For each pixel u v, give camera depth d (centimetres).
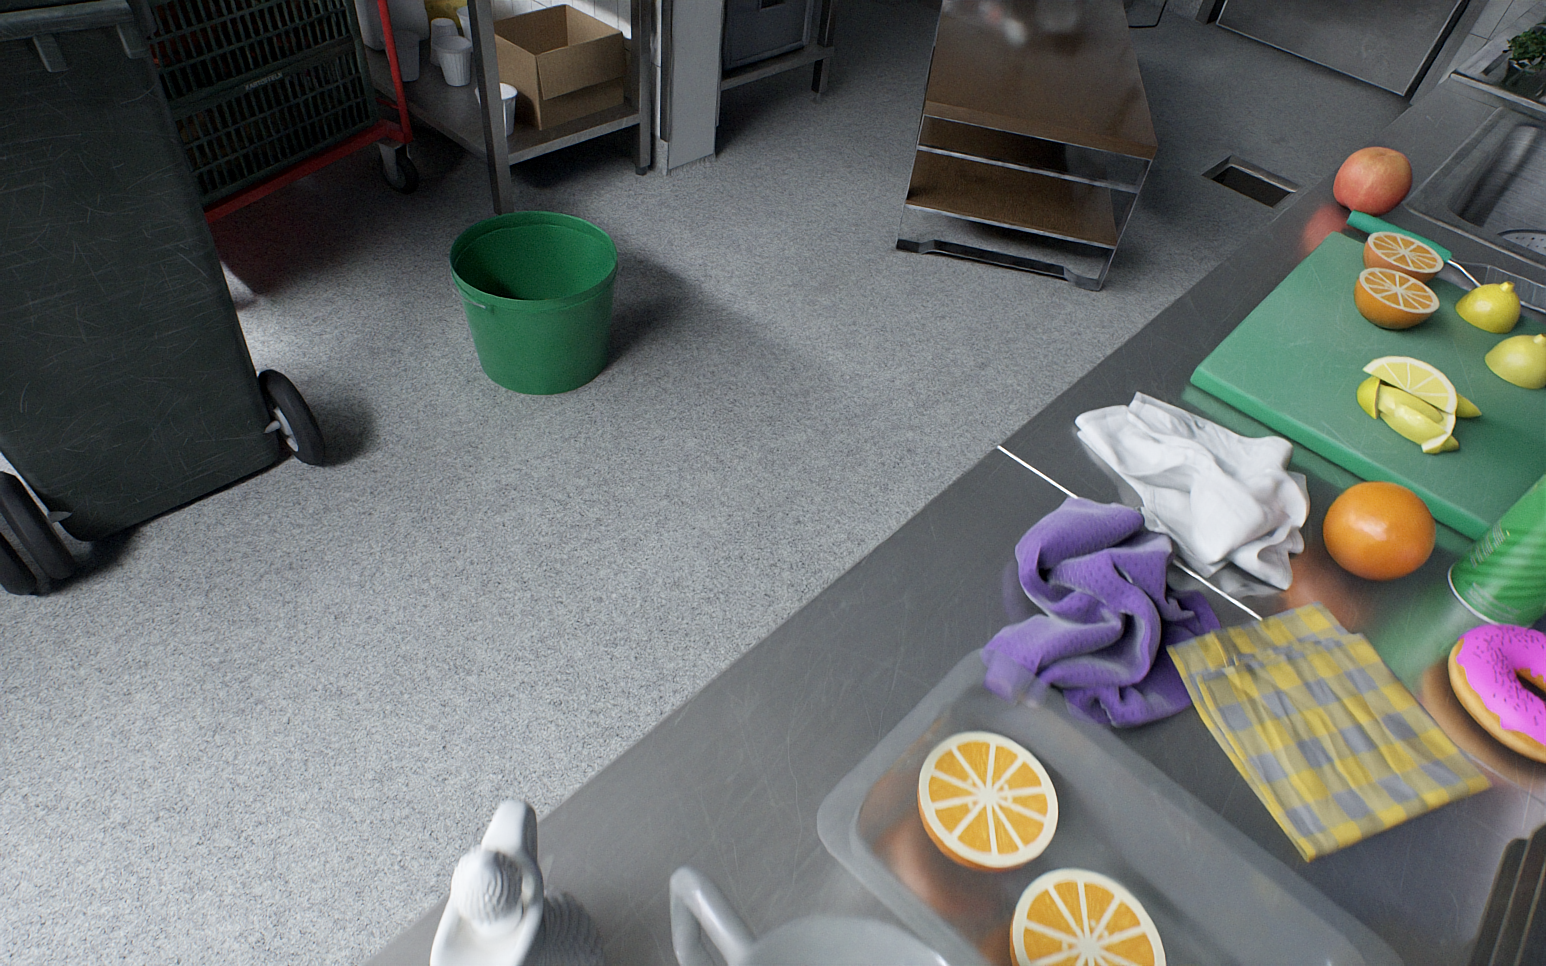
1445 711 63.3
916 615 63.5
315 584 165.3
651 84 264.2
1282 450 76.8
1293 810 56.4
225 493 176.8
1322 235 110.1
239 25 193.1
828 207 278.5
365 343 211.3
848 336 235.2
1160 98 372.6
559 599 169.6
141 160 133.5
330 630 159.3
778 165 292.9
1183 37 428.5
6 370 137.1
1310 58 424.2
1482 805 58.5
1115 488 74.7
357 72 224.7
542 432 198.5
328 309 218.0
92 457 154.0
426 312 221.6
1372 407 81.9
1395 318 90.0
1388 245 98.1
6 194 124.6
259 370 201.1
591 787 52.3
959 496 71.9
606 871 49.2
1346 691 62.9
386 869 133.6
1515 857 49.0
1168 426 79.4
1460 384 88.0
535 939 38.7
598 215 260.1
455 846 137.0
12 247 128.6
